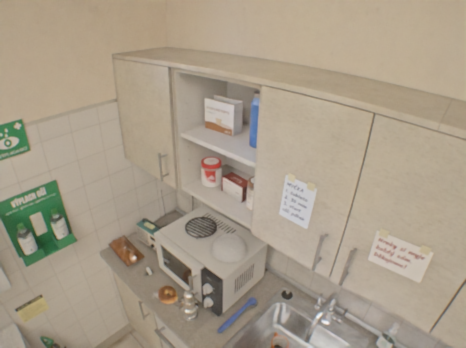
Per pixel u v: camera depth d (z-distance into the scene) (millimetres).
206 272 1240
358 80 854
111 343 2007
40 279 1421
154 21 1425
